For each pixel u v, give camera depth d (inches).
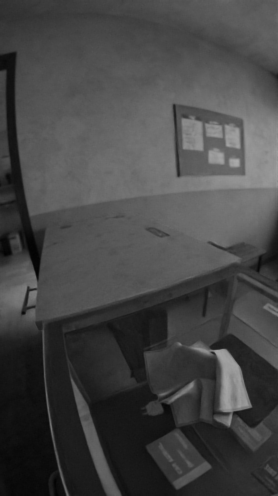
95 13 29.33
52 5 21.49
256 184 74.35
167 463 11.92
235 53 48.95
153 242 30.98
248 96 58.31
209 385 8.29
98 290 19.44
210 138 58.20
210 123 56.21
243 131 62.04
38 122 38.99
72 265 25.49
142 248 29.00
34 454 24.93
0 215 144.81
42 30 27.27
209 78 50.28
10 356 52.18
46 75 34.53
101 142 47.05
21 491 15.32
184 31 40.00
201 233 70.17
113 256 27.15
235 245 77.73
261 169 73.00
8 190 141.19
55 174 45.49
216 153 60.98
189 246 28.21
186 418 7.47
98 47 35.59
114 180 52.04
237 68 51.97
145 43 38.96
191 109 52.13
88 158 47.32
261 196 78.03
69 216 50.59
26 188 43.70
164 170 56.59
